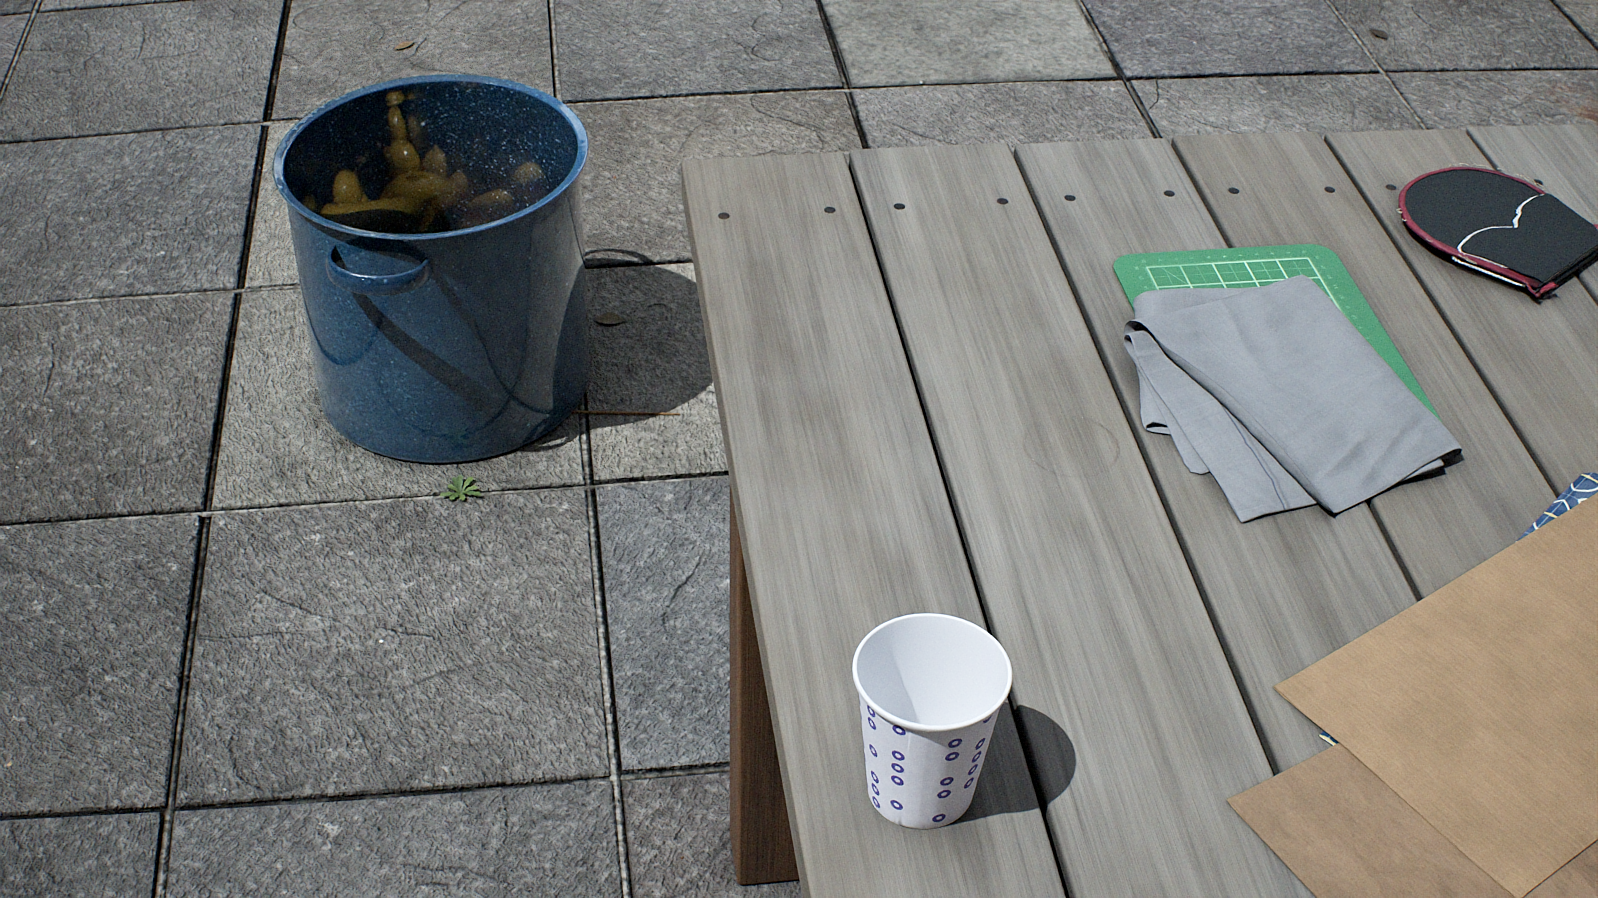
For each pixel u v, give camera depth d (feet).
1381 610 3.730
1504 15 11.359
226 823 6.361
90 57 10.476
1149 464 4.086
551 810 6.467
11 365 8.278
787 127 9.985
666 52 10.583
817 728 3.463
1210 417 4.110
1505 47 11.023
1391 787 3.362
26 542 7.398
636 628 7.157
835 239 4.682
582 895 6.196
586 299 8.064
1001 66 10.560
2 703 6.734
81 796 6.420
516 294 7.467
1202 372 4.154
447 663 6.989
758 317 4.425
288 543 7.453
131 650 6.970
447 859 6.288
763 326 4.399
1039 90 10.383
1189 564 3.861
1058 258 4.704
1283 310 4.344
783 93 10.281
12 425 7.957
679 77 10.367
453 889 6.193
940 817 3.269
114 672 6.880
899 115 10.125
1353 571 3.816
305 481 7.741
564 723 6.782
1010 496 3.967
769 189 4.849
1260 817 3.314
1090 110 10.232
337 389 7.778
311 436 7.960
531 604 7.239
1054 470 4.035
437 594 7.263
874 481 3.993
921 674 3.333
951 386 4.246
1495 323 4.498
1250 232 4.765
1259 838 3.284
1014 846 3.264
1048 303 4.500
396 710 6.801
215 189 9.417
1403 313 4.516
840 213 4.772
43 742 6.601
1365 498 3.979
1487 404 4.252
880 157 4.983
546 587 7.312
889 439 4.099
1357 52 10.872
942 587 3.754
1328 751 3.433
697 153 9.765
